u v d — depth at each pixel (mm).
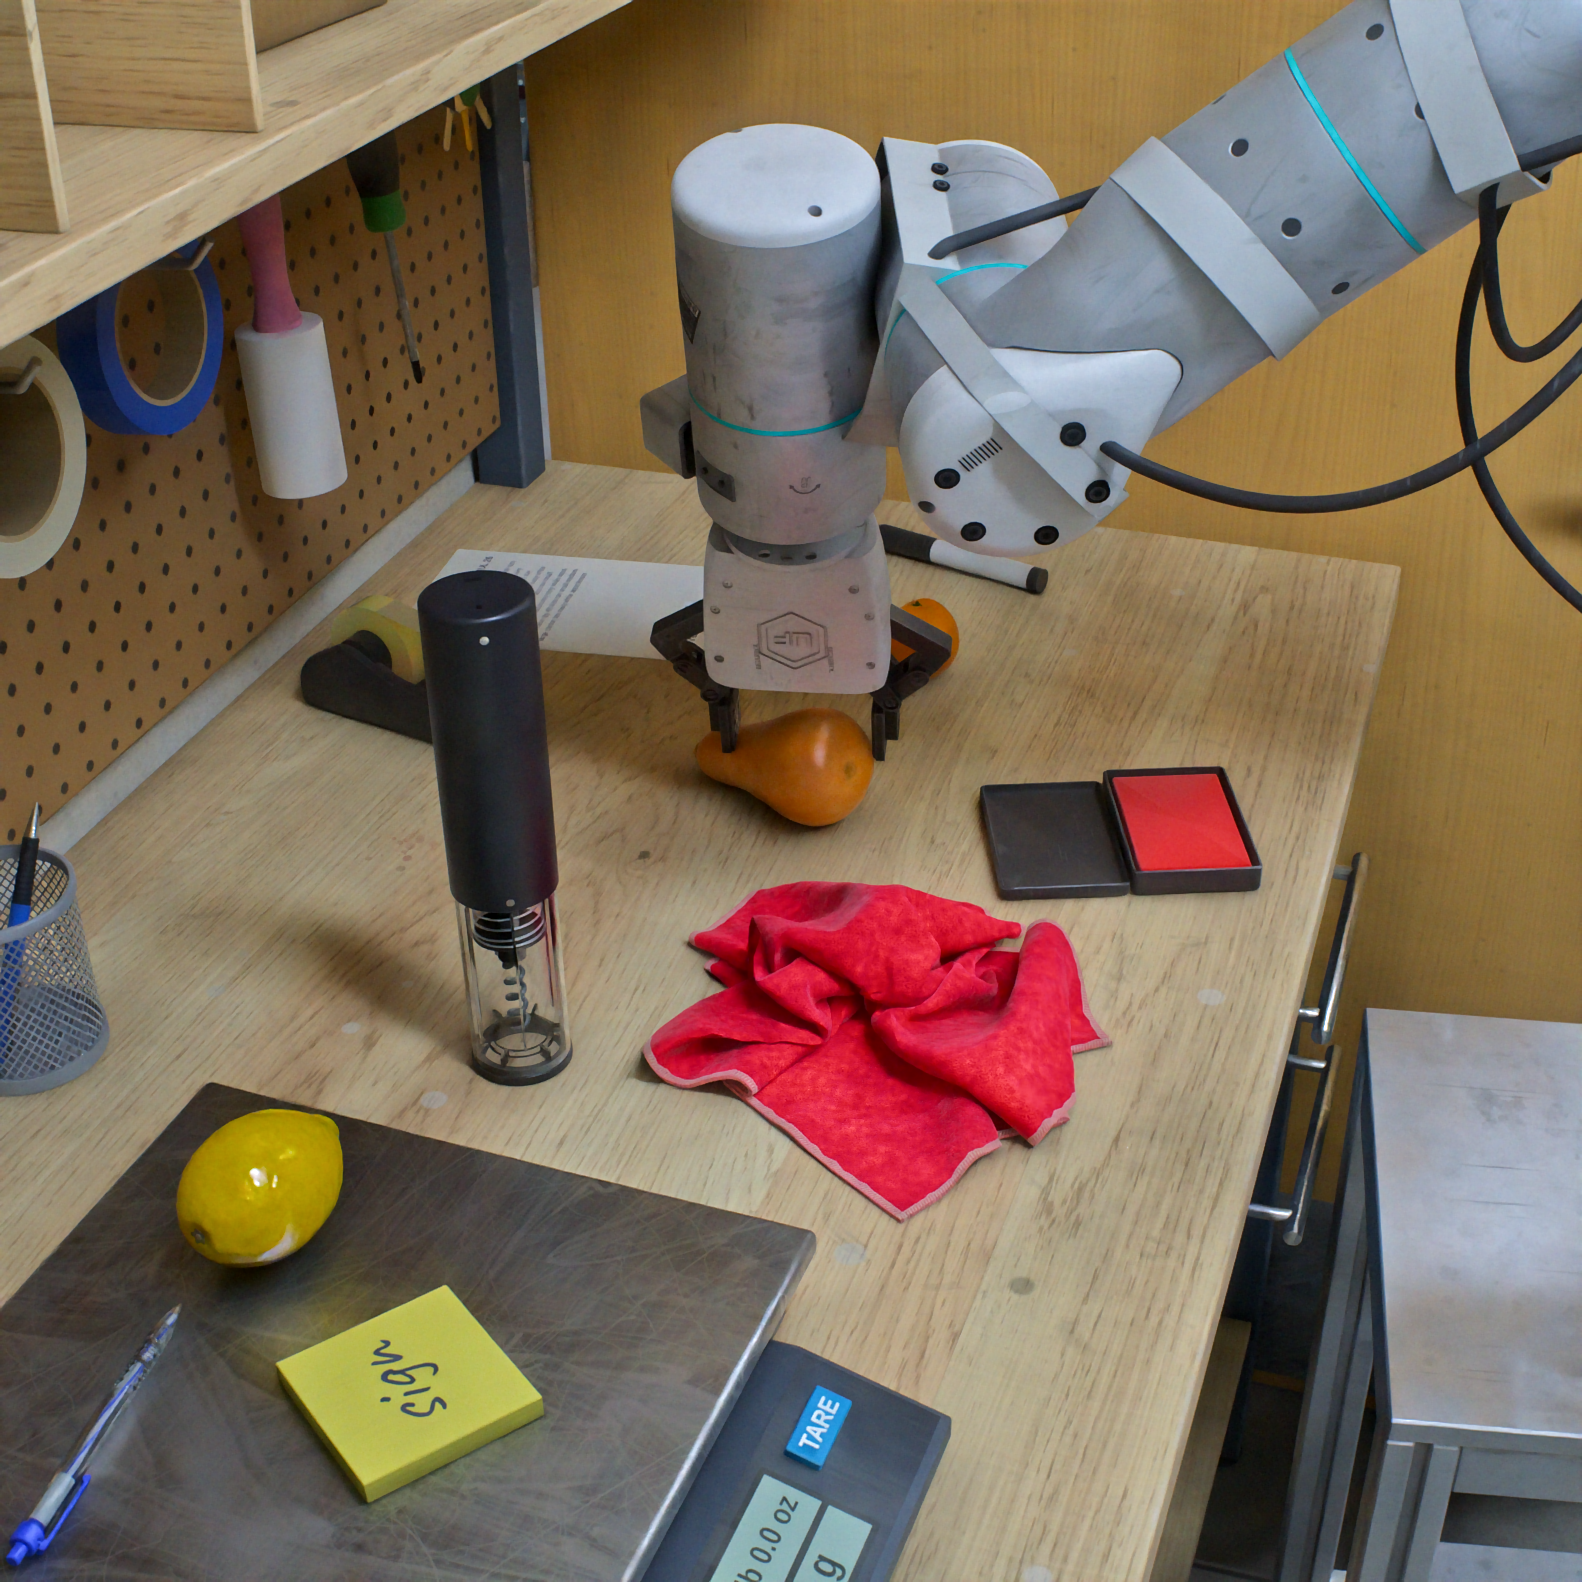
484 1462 824
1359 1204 1488
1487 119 858
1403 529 1611
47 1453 827
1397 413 1569
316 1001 1161
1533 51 847
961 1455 891
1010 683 1440
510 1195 953
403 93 932
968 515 977
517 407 1686
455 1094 1094
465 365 1623
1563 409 1523
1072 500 975
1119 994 1154
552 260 1753
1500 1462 1152
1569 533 1566
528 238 1653
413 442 1566
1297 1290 1999
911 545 1590
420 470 1583
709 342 1061
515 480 1719
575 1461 825
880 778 1343
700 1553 807
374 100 910
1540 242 1473
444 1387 844
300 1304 897
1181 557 1596
